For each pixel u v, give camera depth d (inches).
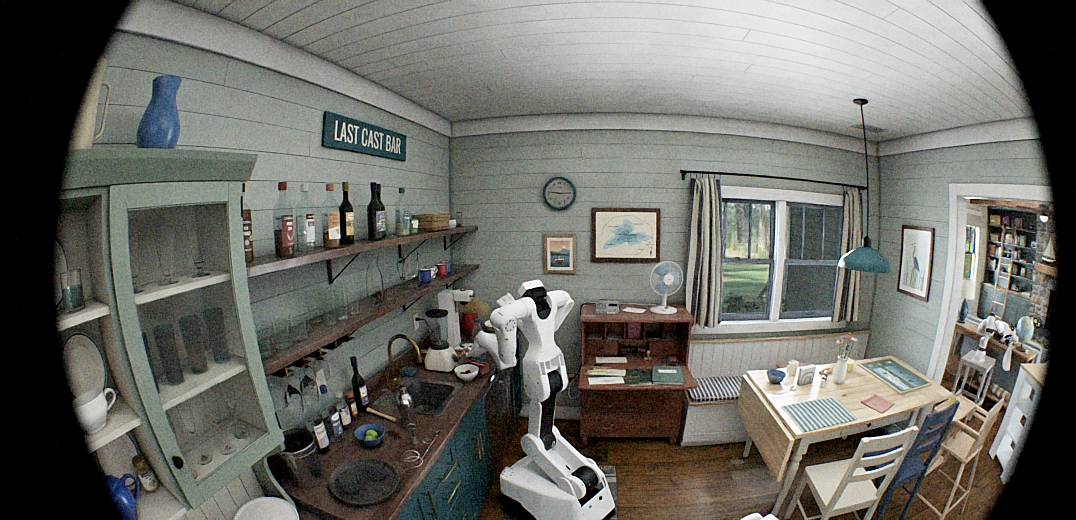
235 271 30.24
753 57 59.08
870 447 44.89
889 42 35.05
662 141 114.74
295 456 40.10
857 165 104.93
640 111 111.59
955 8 16.05
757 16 42.89
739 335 120.66
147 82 19.19
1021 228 106.76
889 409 61.61
